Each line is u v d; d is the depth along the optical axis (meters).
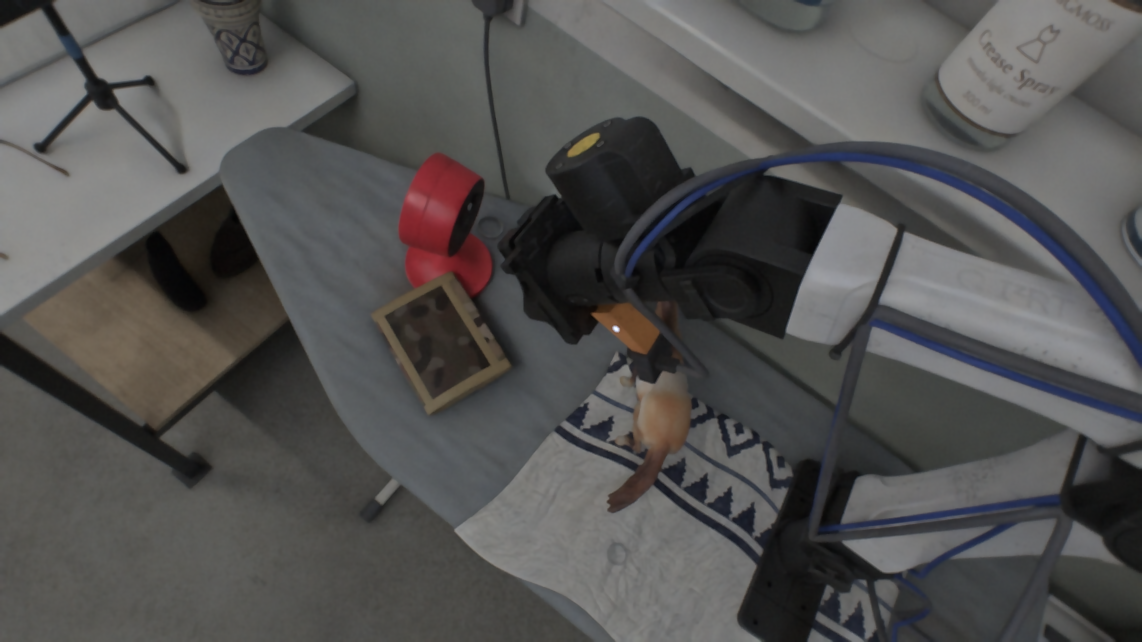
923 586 0.658
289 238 0.682
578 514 0.614
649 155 0.341
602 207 0.357
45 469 1.289
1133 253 0.349
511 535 0.590
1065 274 0.333
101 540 1.254
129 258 1.231
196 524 1.303
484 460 0.619
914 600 0.649
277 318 1.240
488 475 0.613
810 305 0.316
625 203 0.356
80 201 0.754
